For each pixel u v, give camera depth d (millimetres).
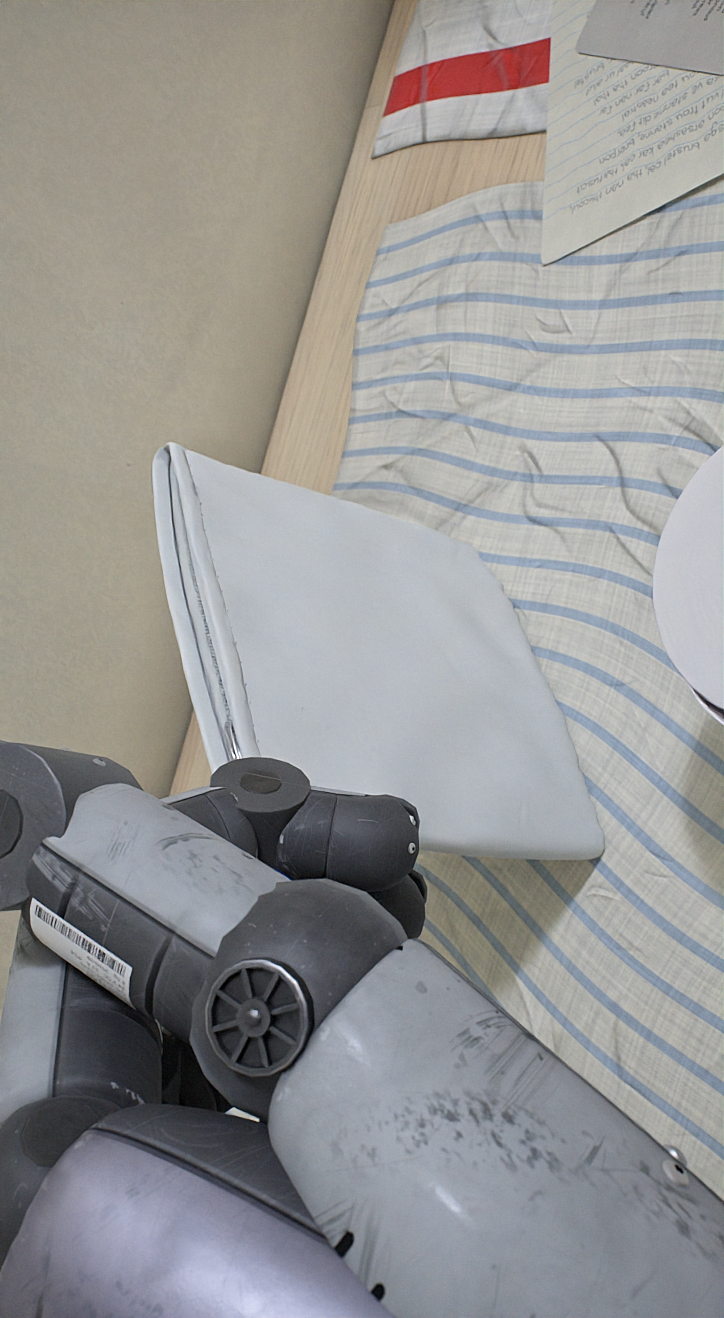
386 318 529
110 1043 178
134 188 528
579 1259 132
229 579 331
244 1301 136
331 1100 148
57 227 513
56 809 178
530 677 394
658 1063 347
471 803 337
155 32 512
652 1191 142
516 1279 130
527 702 382
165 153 531
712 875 341
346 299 564
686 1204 143
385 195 549
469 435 468
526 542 430
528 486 434
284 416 597
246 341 586
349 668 336
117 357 547
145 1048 184
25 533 547
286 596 340
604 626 392
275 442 600
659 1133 343
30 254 509
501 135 480
